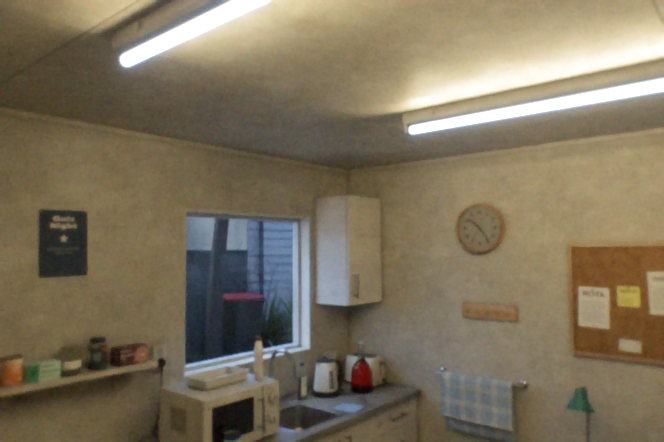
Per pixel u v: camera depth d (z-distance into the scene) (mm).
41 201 2226
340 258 3398
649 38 1476
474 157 3219
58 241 2272
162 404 2461
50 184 2257
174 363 2689
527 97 1924
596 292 2732
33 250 2195
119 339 2468
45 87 1877
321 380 3244
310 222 3533
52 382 2072
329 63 1656
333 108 2183
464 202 3252
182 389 2437
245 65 1669
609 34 1446
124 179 2519
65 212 2300
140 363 2409
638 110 2249
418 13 1309
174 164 2736
